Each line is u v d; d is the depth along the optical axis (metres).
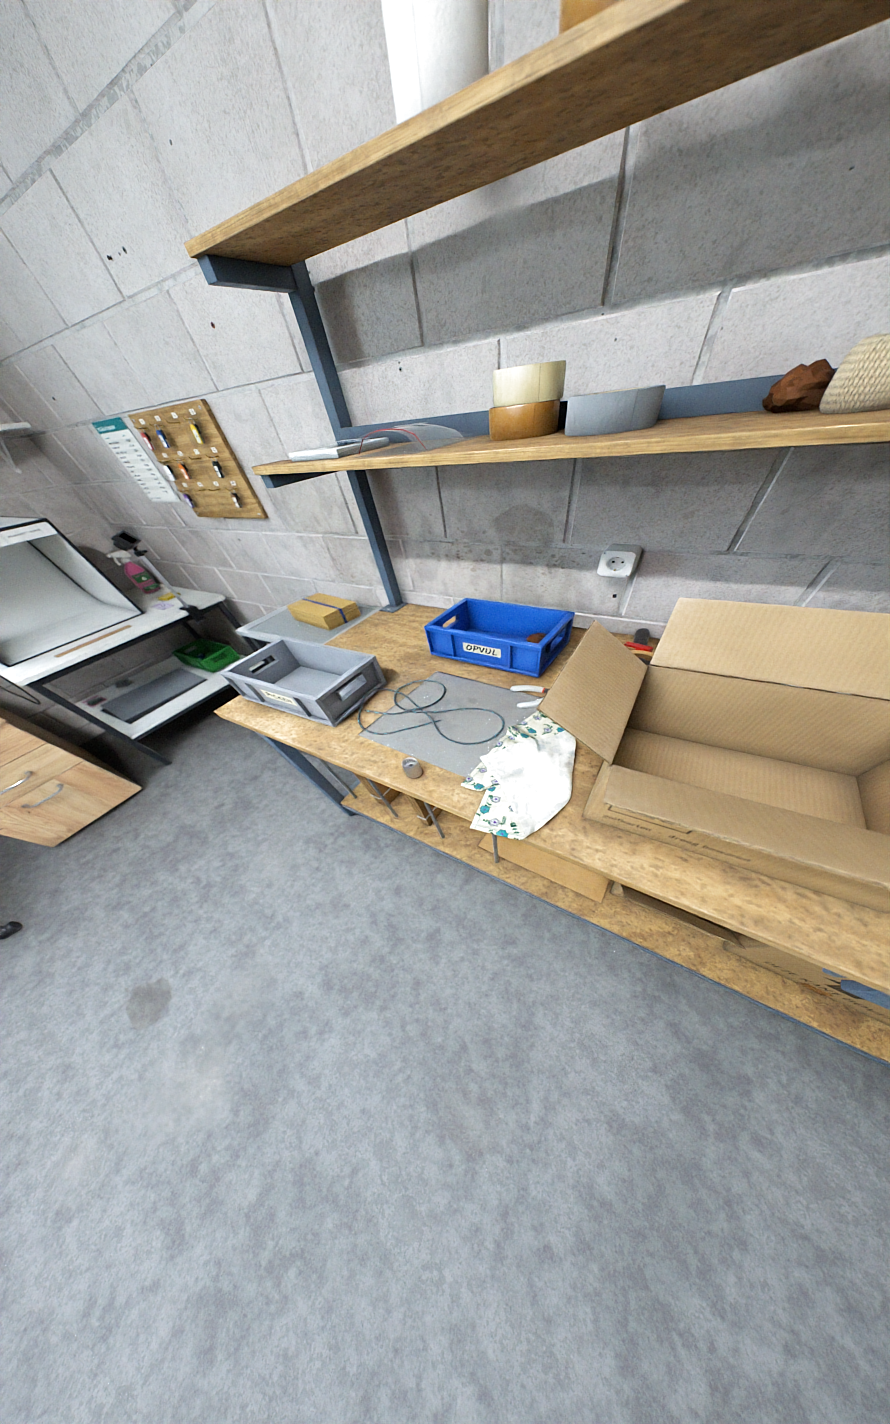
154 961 1.210
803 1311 0.654
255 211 0.475
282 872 1.400
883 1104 0.820
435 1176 0.812
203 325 0.834
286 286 0.640
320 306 0.703
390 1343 0.673
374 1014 1.041
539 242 0.523
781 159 0.402
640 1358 0.638
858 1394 0.597
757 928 0.438
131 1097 0.964
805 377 0.432
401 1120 0.881
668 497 0.693
